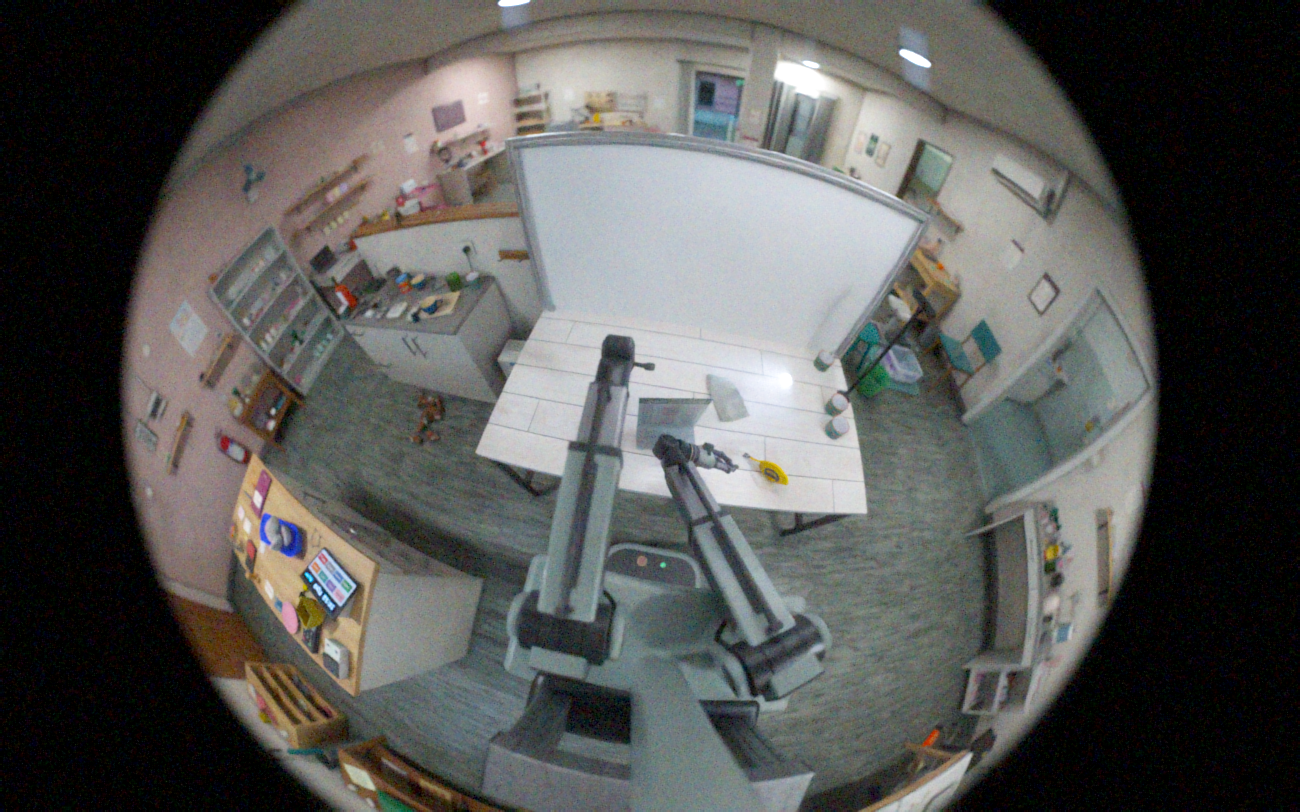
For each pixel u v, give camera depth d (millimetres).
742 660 314
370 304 1432
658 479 999
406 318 1309
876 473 1730
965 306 1969
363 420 1833
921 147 2160
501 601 1288
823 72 2892
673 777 98
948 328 2260
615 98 4281
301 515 629
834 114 3560
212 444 780
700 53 3252
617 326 1392
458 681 967
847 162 4186
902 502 1592
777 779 130
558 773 147
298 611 372
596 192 927
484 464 1731
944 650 874
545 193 946
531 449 1043
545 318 1415
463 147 3560
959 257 1967
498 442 1050
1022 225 957
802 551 1474
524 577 1379
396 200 2484
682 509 621
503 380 1868
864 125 3282
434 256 1424
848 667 1017
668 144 749
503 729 832
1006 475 1583
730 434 1099
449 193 3589
